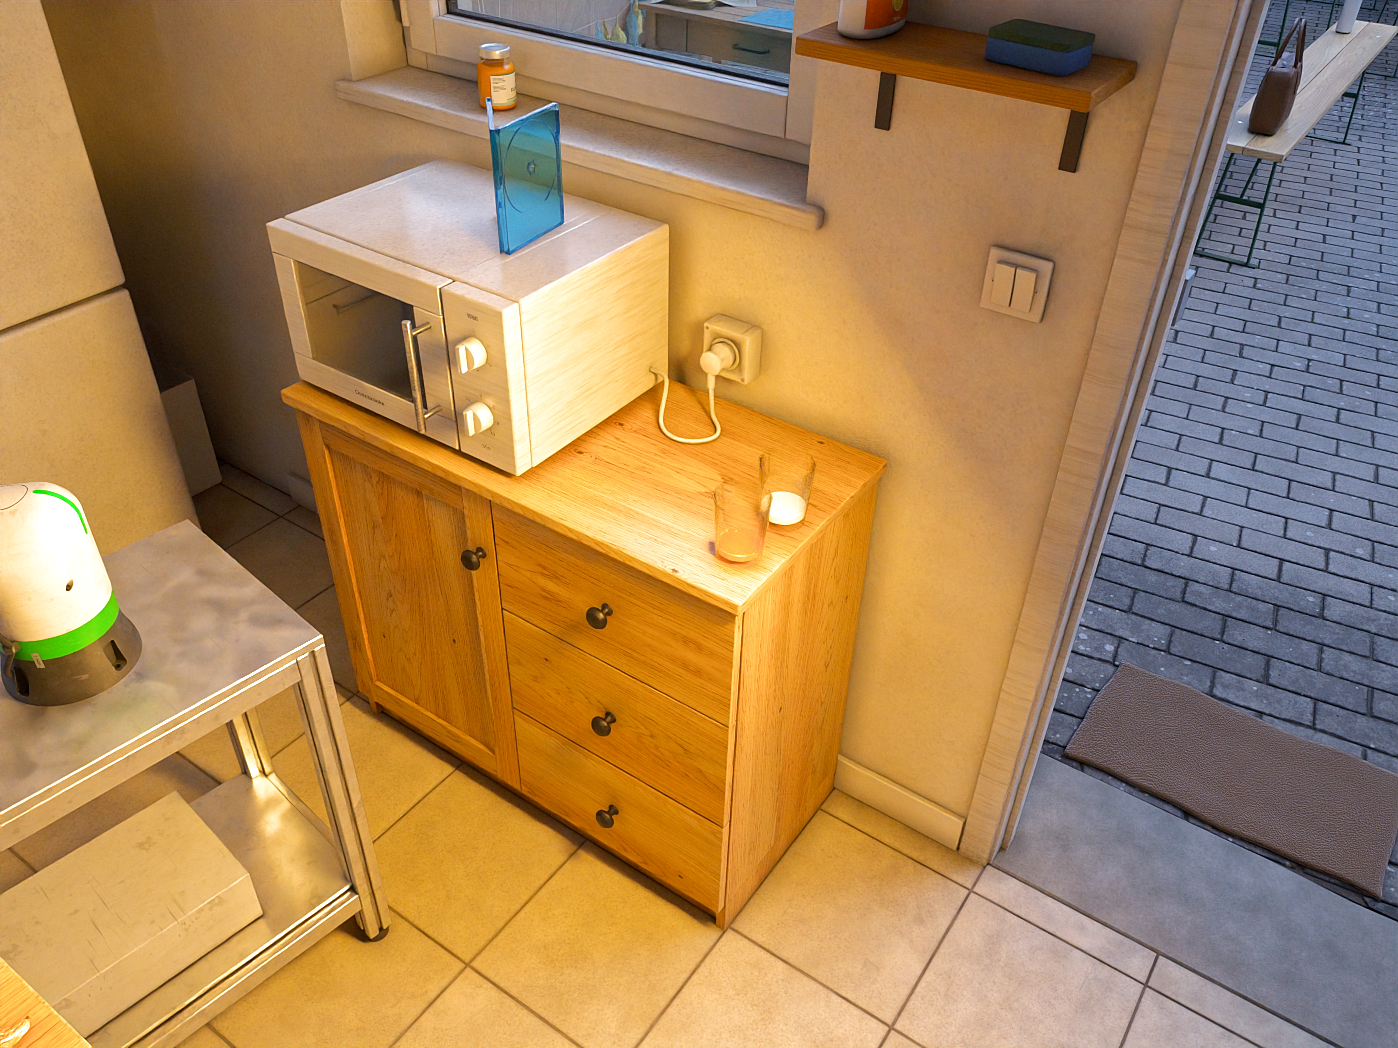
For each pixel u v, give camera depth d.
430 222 1.619
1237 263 4.052
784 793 1.846
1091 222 1.316
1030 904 1.901
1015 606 1.656
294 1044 1.678
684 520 1.511
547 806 1.945
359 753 2.130
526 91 1.877
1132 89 1.220
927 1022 1.729
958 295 1.462
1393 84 6.002
